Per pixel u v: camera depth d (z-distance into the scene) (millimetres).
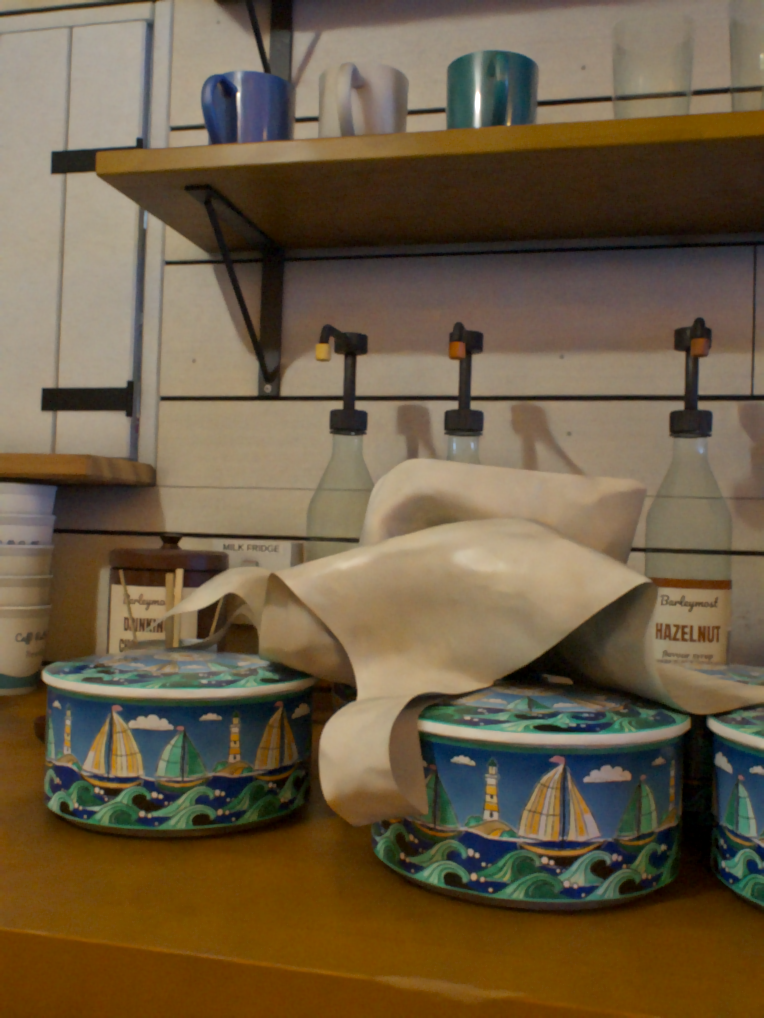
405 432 1042
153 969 413
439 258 1040
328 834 577
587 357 1002
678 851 506
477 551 519
